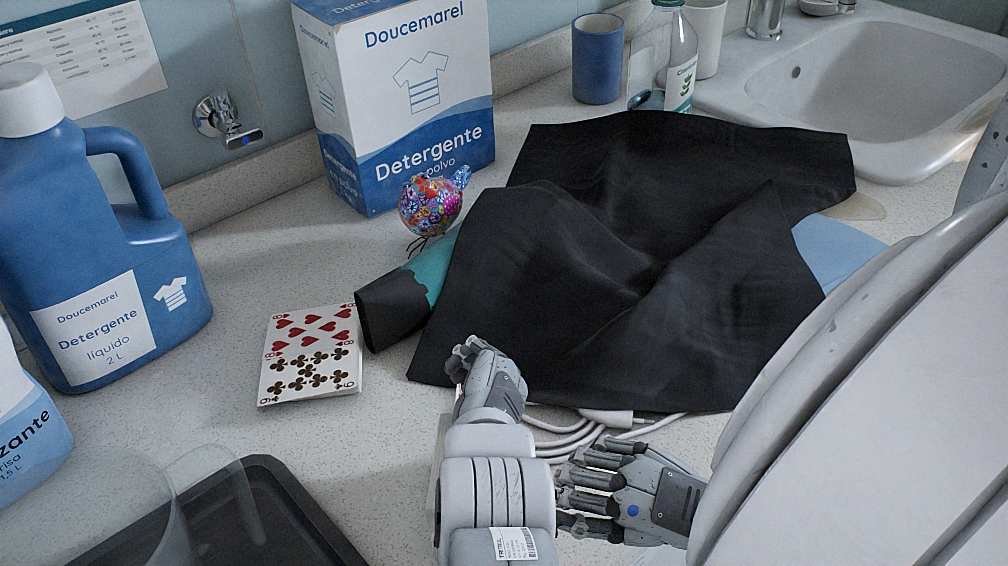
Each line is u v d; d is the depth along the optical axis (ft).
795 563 0.280
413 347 2.541
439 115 3.033
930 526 0.252
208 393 2.427
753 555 0.291
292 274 2.845
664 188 3.142
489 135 3.250
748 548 0.292
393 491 2.132
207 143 2.976
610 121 3.424
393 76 2.817
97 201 2.177
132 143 2.294
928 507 0.253
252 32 2.889
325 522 2.000
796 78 4.091
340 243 2.972
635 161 3.295
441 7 2.807
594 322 2.483
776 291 2.603
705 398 2.302
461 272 2.489
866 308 0.296
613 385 2.308
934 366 0.261
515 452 1.507
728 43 4.028
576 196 3.121
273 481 2.125
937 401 0.258
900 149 3.217
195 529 2.061
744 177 3.173
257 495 2.132
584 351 2.379
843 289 0.342
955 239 0.300
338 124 2.886
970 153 3.258
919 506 0.254
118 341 2.410
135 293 2.379
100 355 2.391
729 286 2.636
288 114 3.141
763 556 0.288
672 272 2.562
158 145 2.857
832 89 4.324
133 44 2.638
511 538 1.272
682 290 2.536
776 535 0.283
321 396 2.389
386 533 2.036
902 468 0.258
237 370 2.496
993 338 0.259
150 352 2.508
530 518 1.346
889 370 0.267
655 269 2.732
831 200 2.951
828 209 3.004
